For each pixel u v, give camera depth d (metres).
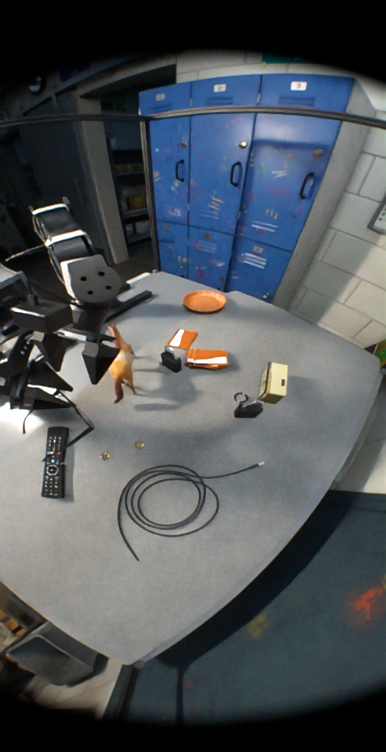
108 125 1.110
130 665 0.200
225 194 0.693
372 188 0.557
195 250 1.092
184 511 0.437
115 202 1.605
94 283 0.230
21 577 0.314
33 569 0.332
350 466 0.715
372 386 0.621
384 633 0.121
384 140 0.316
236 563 0.372
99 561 0.364
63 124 0.678
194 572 0.360
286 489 0.464
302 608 0.285
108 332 0.712
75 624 0.260
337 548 0.401
